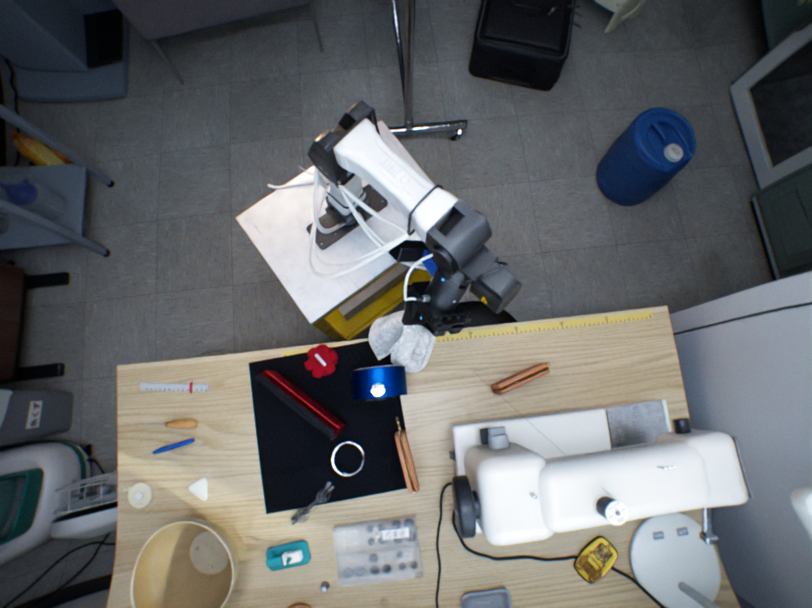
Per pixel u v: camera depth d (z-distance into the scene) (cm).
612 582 87.8
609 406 90.2
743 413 86.4
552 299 178.5
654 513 64.2
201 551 88.0
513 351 97.7
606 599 87.1
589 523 63.7
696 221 186.2
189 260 180.6
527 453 68.8
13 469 144.2
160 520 89.6
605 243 183.6
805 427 74.1
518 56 181.2
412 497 91.3
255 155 190.7
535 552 89.1
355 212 72.0
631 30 207.0
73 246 181.5
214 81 198.6
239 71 199.7
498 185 188.7
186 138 192.3
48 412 155.2
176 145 191.6
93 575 155.6
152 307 176.3
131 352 172.5
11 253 180.6
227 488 91.2
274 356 97.1
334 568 88.2
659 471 64.8
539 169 190.4
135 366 96.3
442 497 90.6
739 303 85.2
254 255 181.2
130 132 193.0
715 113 197.8
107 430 166.0
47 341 173.0
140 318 175.3
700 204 188.0
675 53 204.6
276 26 205.2
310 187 110.1
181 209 185.2
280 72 199.6
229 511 90.2
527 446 85.9
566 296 178.8
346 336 152.6
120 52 188.5
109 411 167.5
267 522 89.9
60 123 193.8
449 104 196.7
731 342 88.2
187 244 182.0
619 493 64.1
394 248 72.1
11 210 134.8
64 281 175.4
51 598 150.1
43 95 190.7
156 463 92.0
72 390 169.0
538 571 88.3
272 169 189.3
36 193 166.0
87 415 167.0
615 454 67.3
